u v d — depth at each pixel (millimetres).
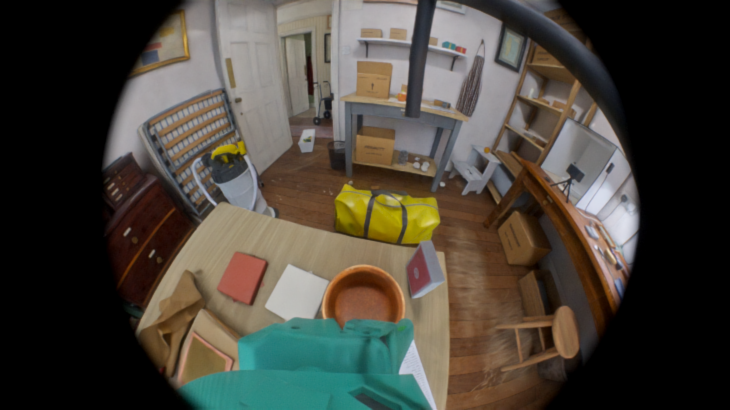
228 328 141
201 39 506
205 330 116
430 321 198
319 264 260
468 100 1366
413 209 1016
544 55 605
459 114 1120
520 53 821
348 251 284
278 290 204
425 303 220
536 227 970
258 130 1496
